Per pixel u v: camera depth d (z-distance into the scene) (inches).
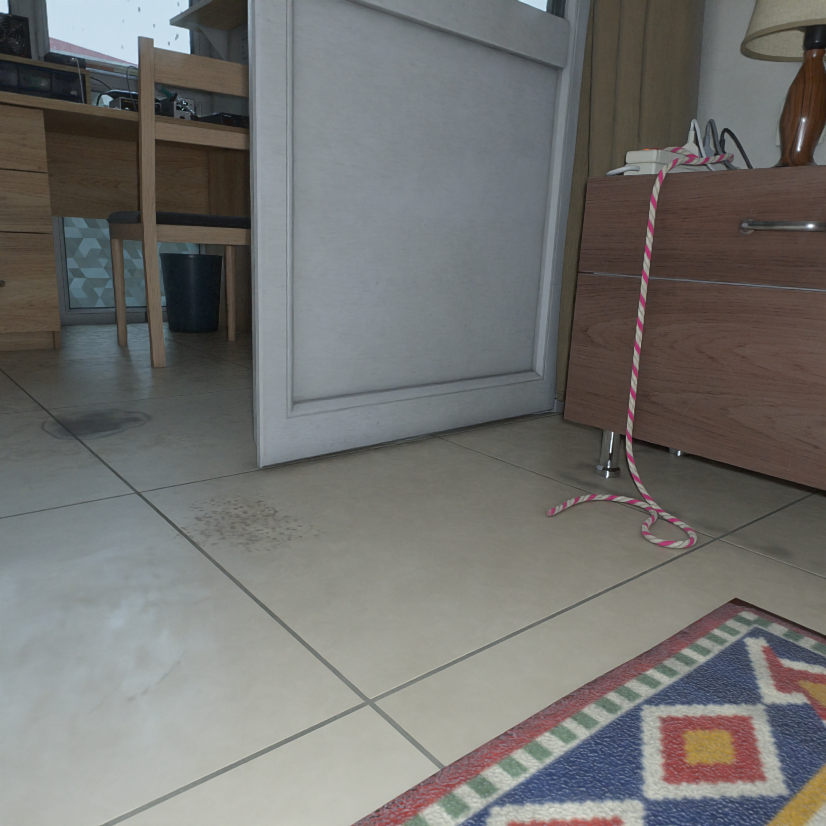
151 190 74.79
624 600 30.66
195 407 61.18
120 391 65.94
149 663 24.63
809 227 31.99
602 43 50.64
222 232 81.67
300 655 25.52
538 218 59.55
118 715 21.92
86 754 20.23
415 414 53.55
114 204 106.58
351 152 45.68
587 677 25.00
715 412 38.28
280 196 42.00
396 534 36.50
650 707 23.09
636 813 18.69
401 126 47.91
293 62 41.16
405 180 49.14
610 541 36.88
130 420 55.97
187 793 18.99
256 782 19.48
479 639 27.09
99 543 33.84
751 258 35.75
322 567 32.44
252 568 32.02
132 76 108.19
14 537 34.06
